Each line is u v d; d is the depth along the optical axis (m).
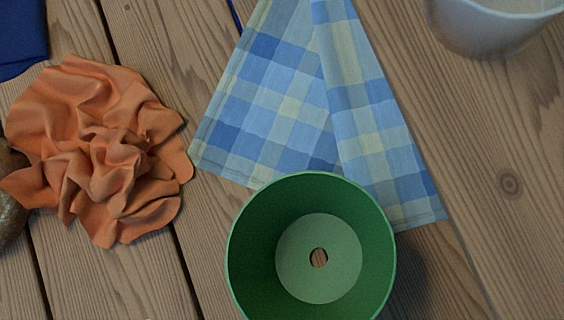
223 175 0.632
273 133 0.644
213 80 0.662
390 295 0.600
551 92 0.451
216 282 0.605
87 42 0.675
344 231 0.610
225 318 0.596
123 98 0.635
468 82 0.453
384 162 0.627
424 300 0.599
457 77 0.454
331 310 0.566
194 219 0.622
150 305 0.600
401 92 0.452
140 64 0.668
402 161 0.632
